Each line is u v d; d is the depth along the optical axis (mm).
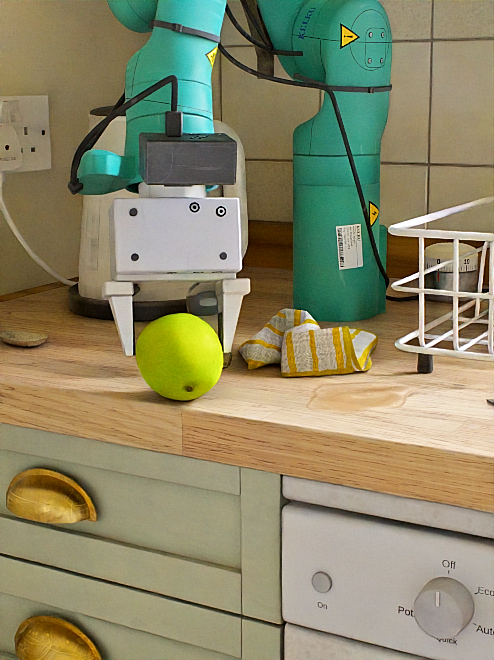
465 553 786
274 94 1487
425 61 1375
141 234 857
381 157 1428
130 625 978
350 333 1016
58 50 1379
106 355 1025
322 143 1122
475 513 783
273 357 969
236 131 1526
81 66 1421
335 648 860
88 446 962
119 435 891
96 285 1185
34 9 1334
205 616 934
